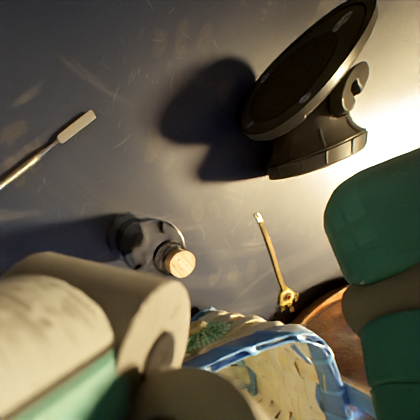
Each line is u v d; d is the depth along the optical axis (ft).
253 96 0.809
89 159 0.791
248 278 1.041
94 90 0.742
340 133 0.746
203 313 0.984
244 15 0.775
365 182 0.256
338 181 0.987
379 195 0.247
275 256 1.032
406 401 0.204
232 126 0.854
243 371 1.097
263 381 0.999
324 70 0.680
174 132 0.821
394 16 0.868
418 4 0.874
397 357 0.213
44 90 0.720
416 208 0.234
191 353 0.754
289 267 1.064
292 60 0.749
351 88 0.744
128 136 0.795
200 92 0.803
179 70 0.775
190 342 0.773
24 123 0.731
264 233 0.991
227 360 0.652
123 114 0.775
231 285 1.033
